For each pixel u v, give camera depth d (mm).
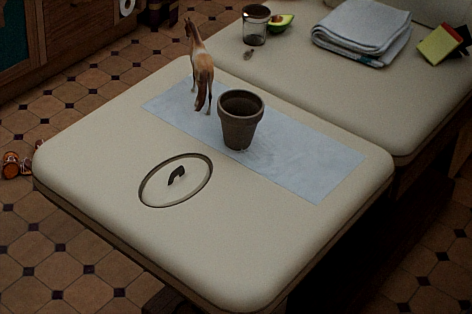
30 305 2427
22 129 3160
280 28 2163
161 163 1729
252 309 1435
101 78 3464
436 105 1913
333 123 1891
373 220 2572
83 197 1651
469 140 2918
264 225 1573
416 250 2616
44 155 1754
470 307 2415
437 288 2483
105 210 1615
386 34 2091
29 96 3350
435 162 2834
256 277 1461
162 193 1651
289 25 2230
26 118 3222
